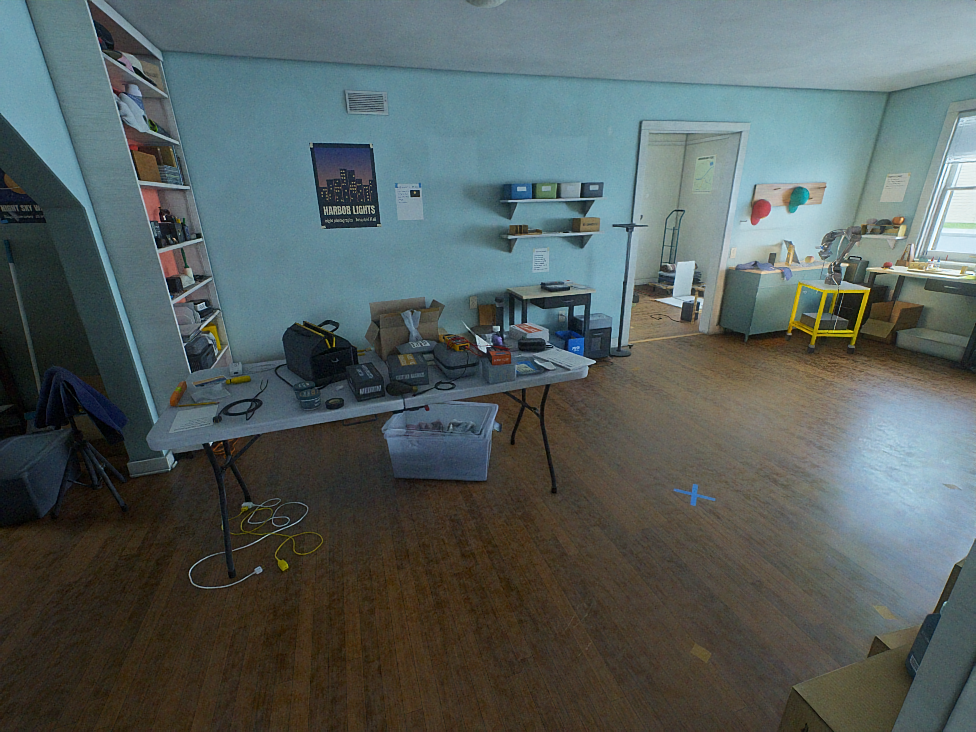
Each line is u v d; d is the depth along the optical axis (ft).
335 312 12.414
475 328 12.851
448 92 11.497
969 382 12.144
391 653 5.235
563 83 12.283
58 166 6.724
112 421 7.598
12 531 7.417
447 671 5.022
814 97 14.833
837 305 16.628
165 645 5.420
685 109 13.603
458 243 12.827
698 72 12.211
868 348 14.894
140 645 5.432
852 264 16.601
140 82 8.547
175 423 5.545
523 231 12.964
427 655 5.201
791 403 11.167
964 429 9.815
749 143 14.656
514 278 13.697
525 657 5.152
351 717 4.609
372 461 9.088
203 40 9.029
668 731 4.431
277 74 10.320
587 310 13.260
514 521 7.303
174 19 8.011
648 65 11.399
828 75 13.059
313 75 10.528
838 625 5.473
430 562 6.521
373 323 7.709
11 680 5.099
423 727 4.505
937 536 6.839
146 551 6.890
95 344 7.922
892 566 6.310
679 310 20.371
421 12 7.855
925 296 15.382
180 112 10.022
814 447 9.236
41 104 6.542
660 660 5.092
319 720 4.592
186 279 9.619
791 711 3.343
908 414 10.506
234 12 7.742
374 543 6.909
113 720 4.665
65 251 7.379
